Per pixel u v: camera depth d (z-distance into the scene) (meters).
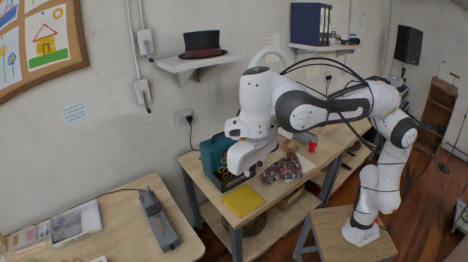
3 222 0.602
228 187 0.990
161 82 1.022
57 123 0.758
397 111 0.524
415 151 2.395
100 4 0.671
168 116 1.131
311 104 0.413
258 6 1.161
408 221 1.469
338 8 1.654
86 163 0.925
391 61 2.954
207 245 1.507
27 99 0.615
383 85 0.488
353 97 0.448
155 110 1.067
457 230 1.144
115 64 0.838
